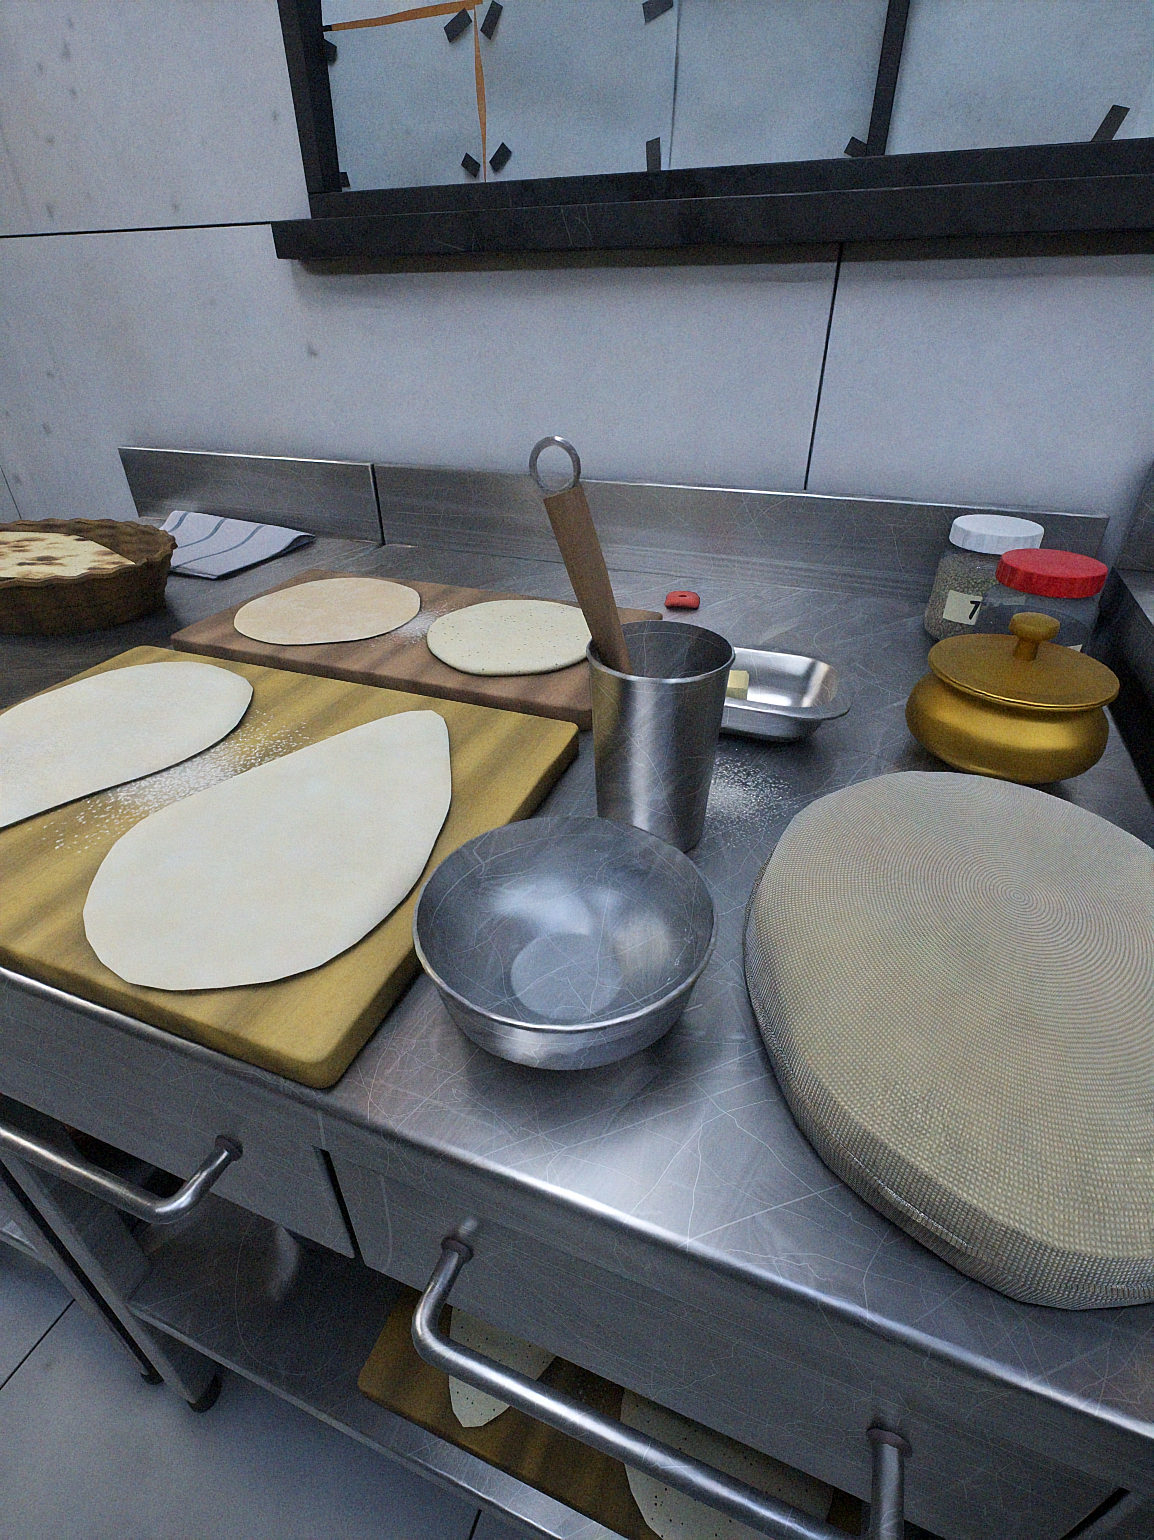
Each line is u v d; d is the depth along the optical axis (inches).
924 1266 10.08
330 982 13.36
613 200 28.65
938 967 11.57
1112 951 11.68
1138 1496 10.35
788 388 29.78
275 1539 31.86
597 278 30.32
